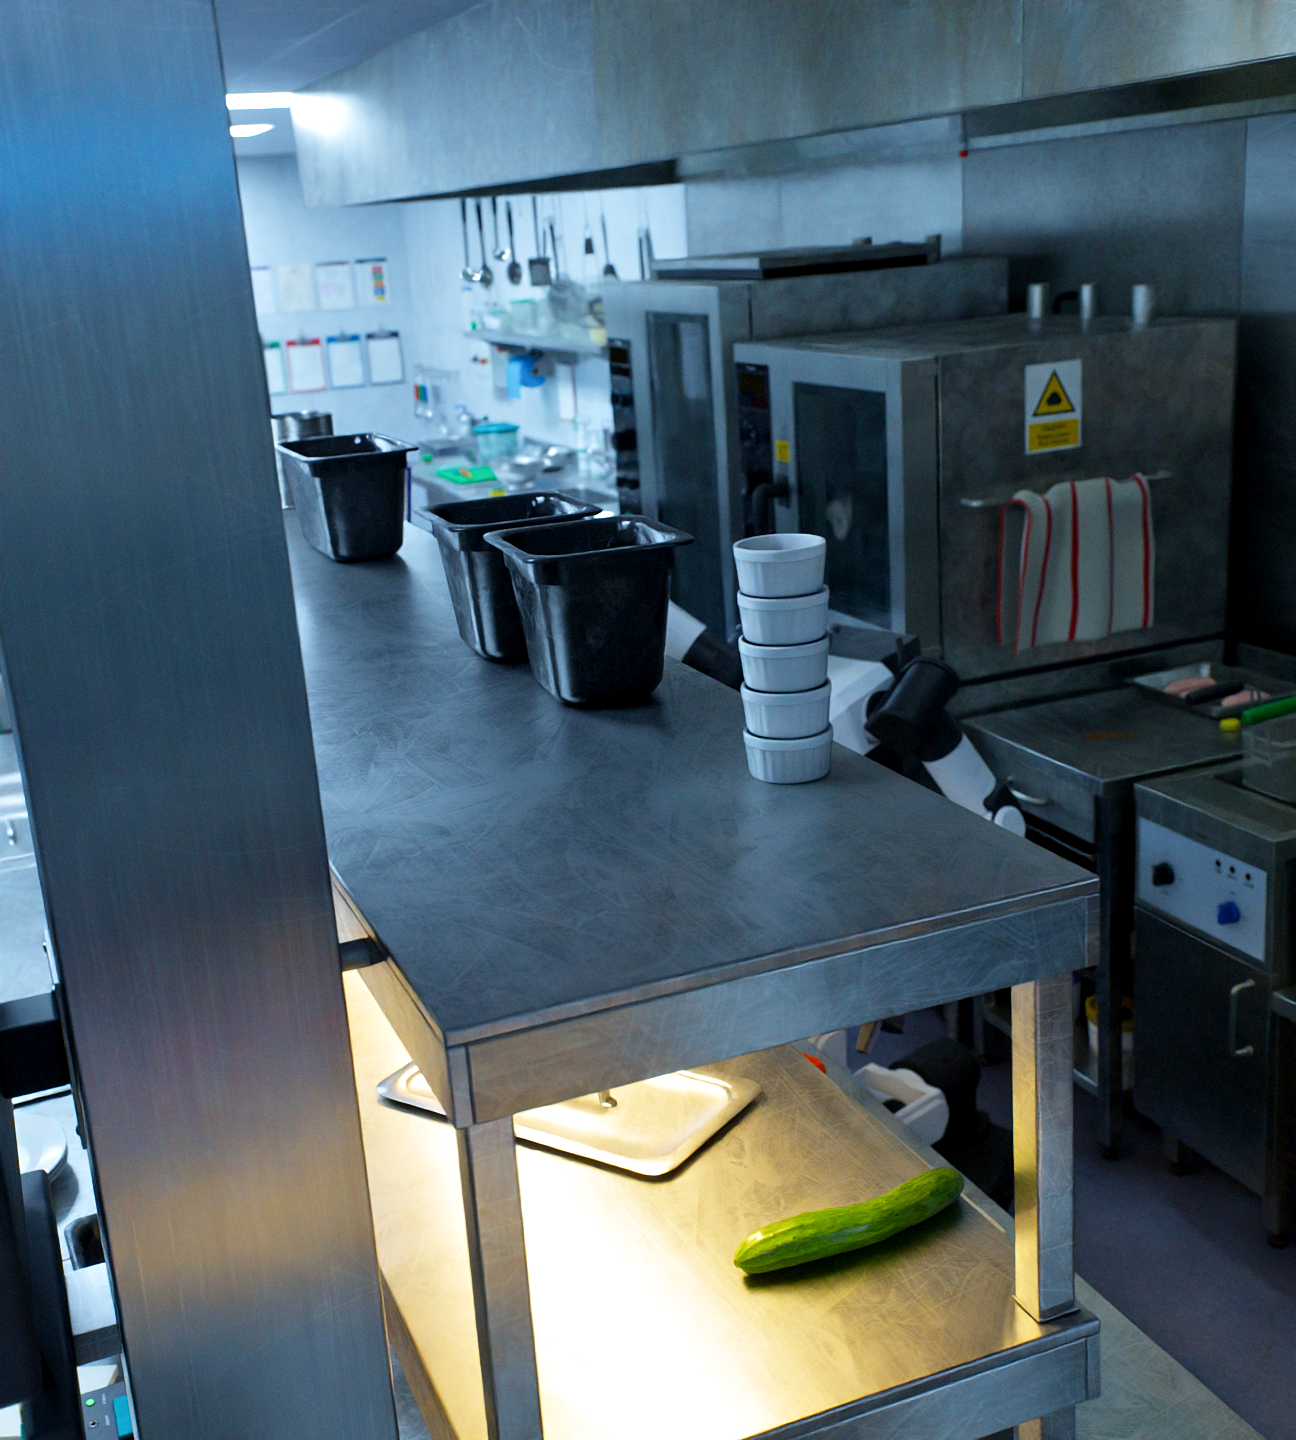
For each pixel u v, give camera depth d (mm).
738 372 4536
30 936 3140
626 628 1542
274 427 2826
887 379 3837
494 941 1068
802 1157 1419
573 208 8283
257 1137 1056
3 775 4128
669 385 5157
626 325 5220
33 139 879
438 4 4198
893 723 2968
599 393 8379
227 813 1000
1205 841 3349
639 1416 1131
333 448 2520
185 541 954
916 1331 1195
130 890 990
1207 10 1965
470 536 1688
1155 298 4211
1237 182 4159
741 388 4536
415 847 1241
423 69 4795
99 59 881
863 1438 1141
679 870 1161
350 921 1177
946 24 2436
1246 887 3258
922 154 5245
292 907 1029
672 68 3295
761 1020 1031
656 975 1003
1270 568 4268
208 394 940
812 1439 1124
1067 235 4790
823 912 1076
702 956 1024
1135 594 4079
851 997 1052
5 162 876
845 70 2708
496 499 1837
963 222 5246
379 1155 1470
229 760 993
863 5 2629
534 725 1523
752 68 2994
